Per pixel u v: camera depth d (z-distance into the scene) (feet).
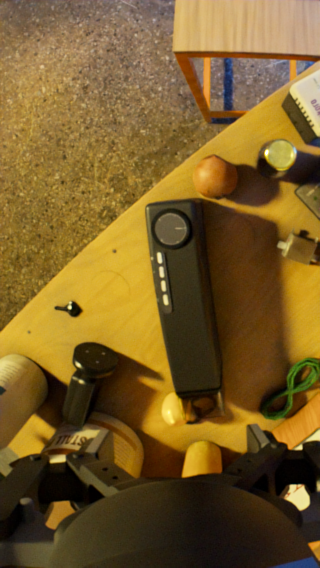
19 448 1.487
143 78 4.210
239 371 1.912
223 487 0.215
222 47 2.048
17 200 3.752
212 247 1.856
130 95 4.172
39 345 1.568
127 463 1.447
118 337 1.711
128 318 1.729
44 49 3.769
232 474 0.327
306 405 2.018
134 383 1.735
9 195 3.704
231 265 1.888
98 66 4.021
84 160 4.026
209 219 1.848
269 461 0.381
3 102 3.627
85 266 1.657
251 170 1.904
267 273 1.946
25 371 1.429
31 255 3.827
